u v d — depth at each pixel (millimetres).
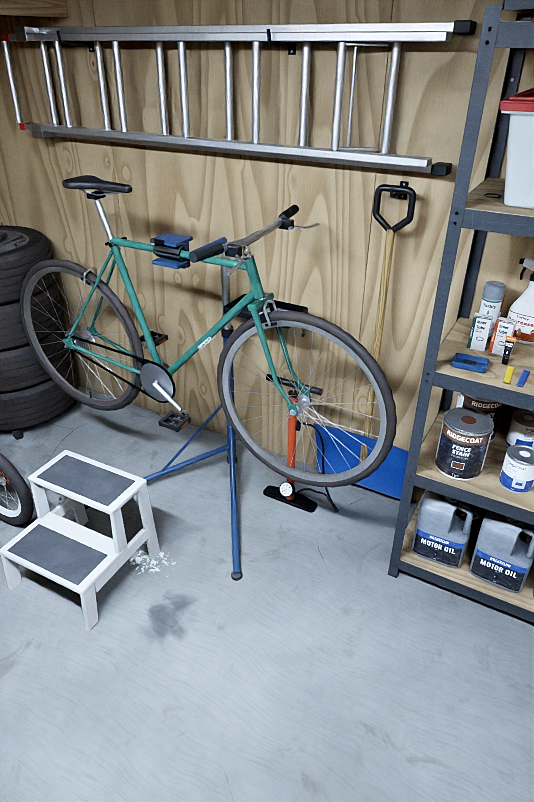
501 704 1783
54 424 3083
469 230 1913
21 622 2029
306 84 1899
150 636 1983
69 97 2469
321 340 2413
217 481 2686
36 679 1847
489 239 1895
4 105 2675
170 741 1684
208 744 1678
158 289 2738
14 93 2454
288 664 1895
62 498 2582
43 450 2886
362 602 2107
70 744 1676
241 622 2032
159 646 1950
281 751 1662
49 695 1802
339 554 2305
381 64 1811
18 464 2789
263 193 2226
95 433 3013
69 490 2030
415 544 2144
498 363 1757
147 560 2273
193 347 2091
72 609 2076
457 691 1818
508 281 1928
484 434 1804
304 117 1950
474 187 1844
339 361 2418
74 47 2339
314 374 2515
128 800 1553
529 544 1954
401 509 2028
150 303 2808
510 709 1769
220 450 2730
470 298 2010
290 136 2066
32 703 1780
